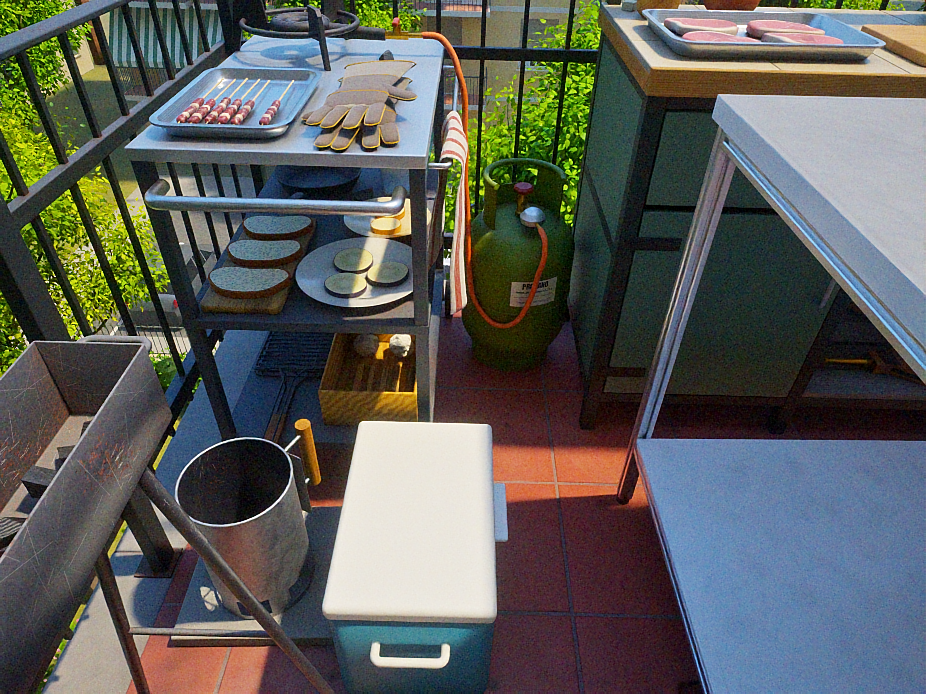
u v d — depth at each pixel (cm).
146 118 121.5
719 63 107.1
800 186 68.3
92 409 66.1
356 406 134.1
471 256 160.6
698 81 104.8
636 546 136.5
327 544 131.4
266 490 123.4
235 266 122.1
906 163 71.5
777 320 139.8
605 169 143.2
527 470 152.3
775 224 124.8
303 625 117.8
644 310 138.6
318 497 144.7
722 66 105.6
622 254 129.9
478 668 103.7
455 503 107.6
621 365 149.0
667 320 113.4
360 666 103.6
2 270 82.2
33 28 90.6
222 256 130.8
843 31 118.8
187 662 115.2
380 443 117.8
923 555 110.2
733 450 128.4
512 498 145.7
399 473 112.4
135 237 120.1
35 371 60.6
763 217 123.8
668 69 103.7
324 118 96.4
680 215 123.8
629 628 122.1
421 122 104.1
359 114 96.4
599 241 147.5
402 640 97.6
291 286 122.0
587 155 165.1
